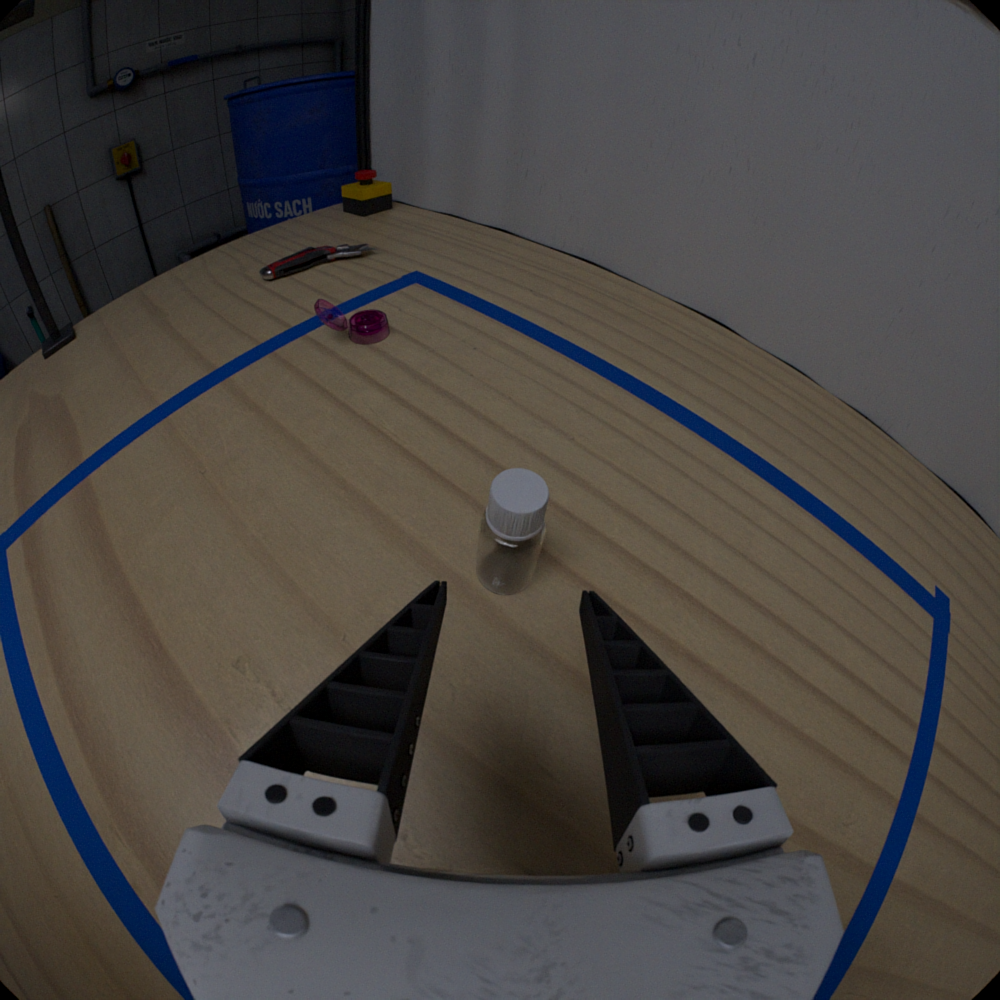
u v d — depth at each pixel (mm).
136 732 182
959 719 202
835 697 226
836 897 140
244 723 200
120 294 1213
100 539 254
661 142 402
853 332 388
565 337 444
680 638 253
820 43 195
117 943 94
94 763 162
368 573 265
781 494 334
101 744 170
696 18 255
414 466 320
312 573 261
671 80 335
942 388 333
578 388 391
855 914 128
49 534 248
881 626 259
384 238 599
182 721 193
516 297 491
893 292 324
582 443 348
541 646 246
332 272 516
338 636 239
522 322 455
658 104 368
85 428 322
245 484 298
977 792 158
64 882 105
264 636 232
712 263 472
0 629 190
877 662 241
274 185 1056
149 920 113
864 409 433
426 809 186
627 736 88
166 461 305
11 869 89
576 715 222
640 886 50
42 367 389
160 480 293
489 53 427
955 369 308
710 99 324
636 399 390
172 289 501
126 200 998
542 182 543
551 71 407
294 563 264
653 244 504
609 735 99
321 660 229
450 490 309
